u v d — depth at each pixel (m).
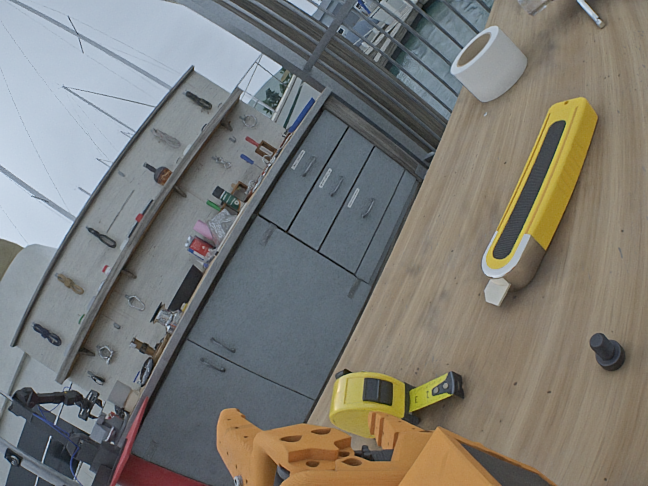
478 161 0.307
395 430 0.122
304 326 1.634
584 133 0.184
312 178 1.716
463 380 0.190
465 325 0.215
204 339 1.453
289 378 1.581
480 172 0.295
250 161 2.176
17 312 2.875
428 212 0.343
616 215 0.149
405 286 0.307
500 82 0.318
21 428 2.520
